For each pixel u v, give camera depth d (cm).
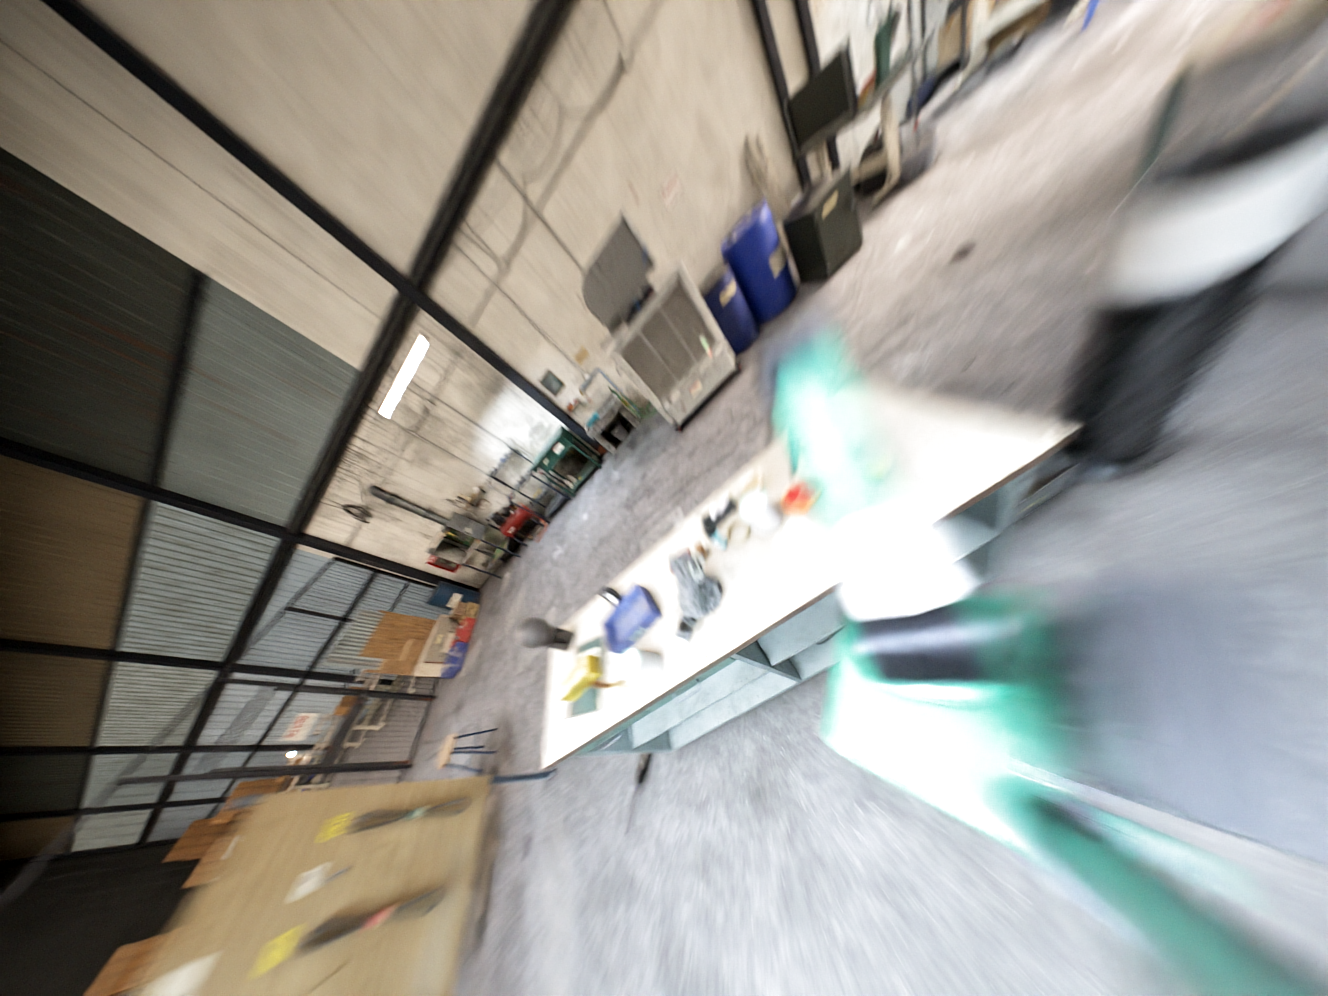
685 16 277.7
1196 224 58.6
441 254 333.7
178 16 224.3
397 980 129.1
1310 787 16.8
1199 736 19.4
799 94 294.2
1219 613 20.9
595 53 278.4
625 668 93.3
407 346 379.7
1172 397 84.1
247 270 309.1
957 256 202.0
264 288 319.7
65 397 334.2
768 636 120.3
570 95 289.8
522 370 428.3
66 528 413.2
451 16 250.2
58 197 257.7
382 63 255.9
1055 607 28.8
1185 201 58.4
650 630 109.9
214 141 259.5
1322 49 75.1
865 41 313.8
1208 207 56.5
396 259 329.9
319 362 368.3
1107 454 102.7
